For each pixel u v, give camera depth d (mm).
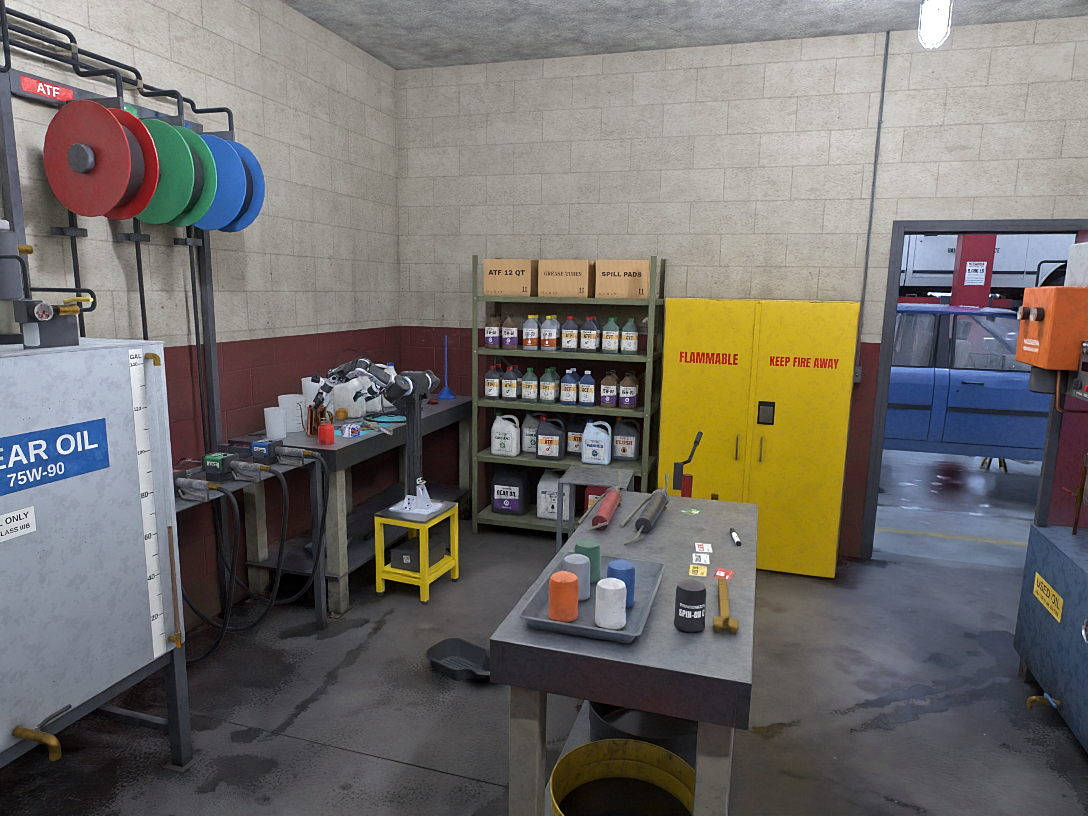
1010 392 5409
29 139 2586
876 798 2416
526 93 4775
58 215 2710
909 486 6350
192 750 2600
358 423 4121
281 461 3311
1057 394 2783
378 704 2906
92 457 2069
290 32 3915
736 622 1723
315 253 4265
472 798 2382
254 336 3801
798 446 4179
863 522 4569
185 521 3424
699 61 4427
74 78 2735
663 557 2197
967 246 8094
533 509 5109
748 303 4133
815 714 2891
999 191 4071
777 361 4137
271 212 3865
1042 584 3029
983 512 5627
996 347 7028
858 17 3902
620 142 4646
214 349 3462
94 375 2058
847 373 4036
